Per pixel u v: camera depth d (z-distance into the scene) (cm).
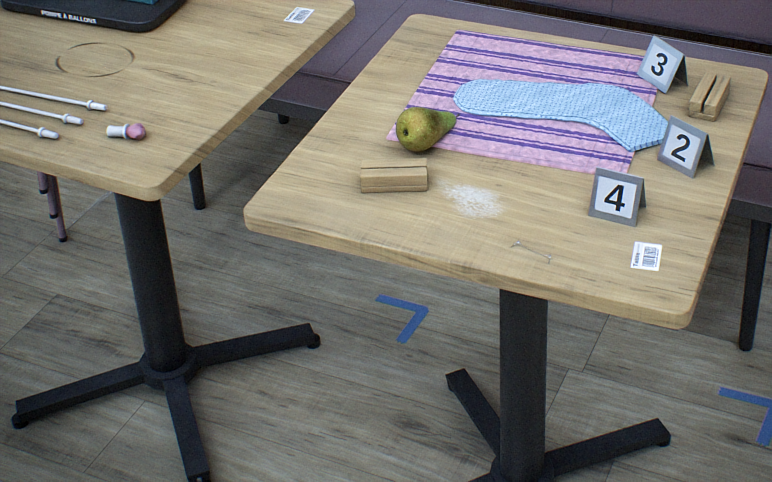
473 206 168.1
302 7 217.9
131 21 210.4
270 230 167.4
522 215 166.1
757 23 254.7
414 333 255.8
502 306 196.3
